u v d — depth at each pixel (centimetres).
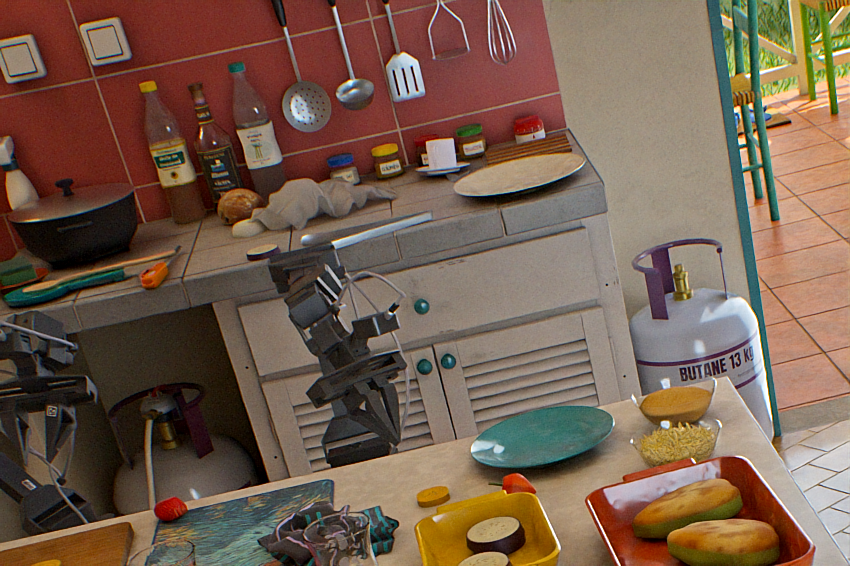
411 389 327.6
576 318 324.9
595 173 320.5
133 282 316.0
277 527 203.1
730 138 369.8
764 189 614.0
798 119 703.0
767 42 733.3
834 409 410.8
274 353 321.1
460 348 324.8
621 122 365.6
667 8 356.5
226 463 341.3
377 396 208.9
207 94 352.4
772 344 462.7
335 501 216.9
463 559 190.7
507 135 363.0
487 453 217.1
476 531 191.3
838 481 372.4
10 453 346.4
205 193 361.1
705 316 357.8
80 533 220.0
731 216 377.7
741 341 359.7
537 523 190.8
